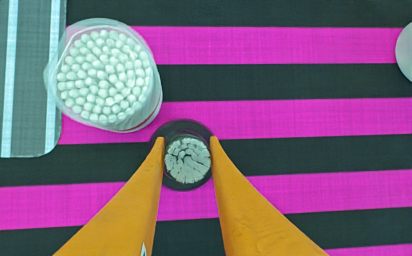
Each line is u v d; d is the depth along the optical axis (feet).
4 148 0.831
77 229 0.843
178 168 0.518
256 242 0.280
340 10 0.964
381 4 0.979
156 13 0.905
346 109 0.944
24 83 0.847
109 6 0.892
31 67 0.852
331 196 0.921
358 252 0.918
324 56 0.948
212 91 0.906
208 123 0.899
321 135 0.930
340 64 0.952
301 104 0.931
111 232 0.292
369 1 0.976
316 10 0.956
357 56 0.959
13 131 0.836
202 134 0.809
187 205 0.877
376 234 0.927
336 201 0.922
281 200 0.905
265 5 0.940
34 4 0.864
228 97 0.910
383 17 0.977
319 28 0.953
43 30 0.862
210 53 0.913
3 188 0.831
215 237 0.879
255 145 0.908
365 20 0.970
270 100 0.922
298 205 0.909
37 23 0.861
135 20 0.897
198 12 0.917
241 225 0.307
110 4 0.893
